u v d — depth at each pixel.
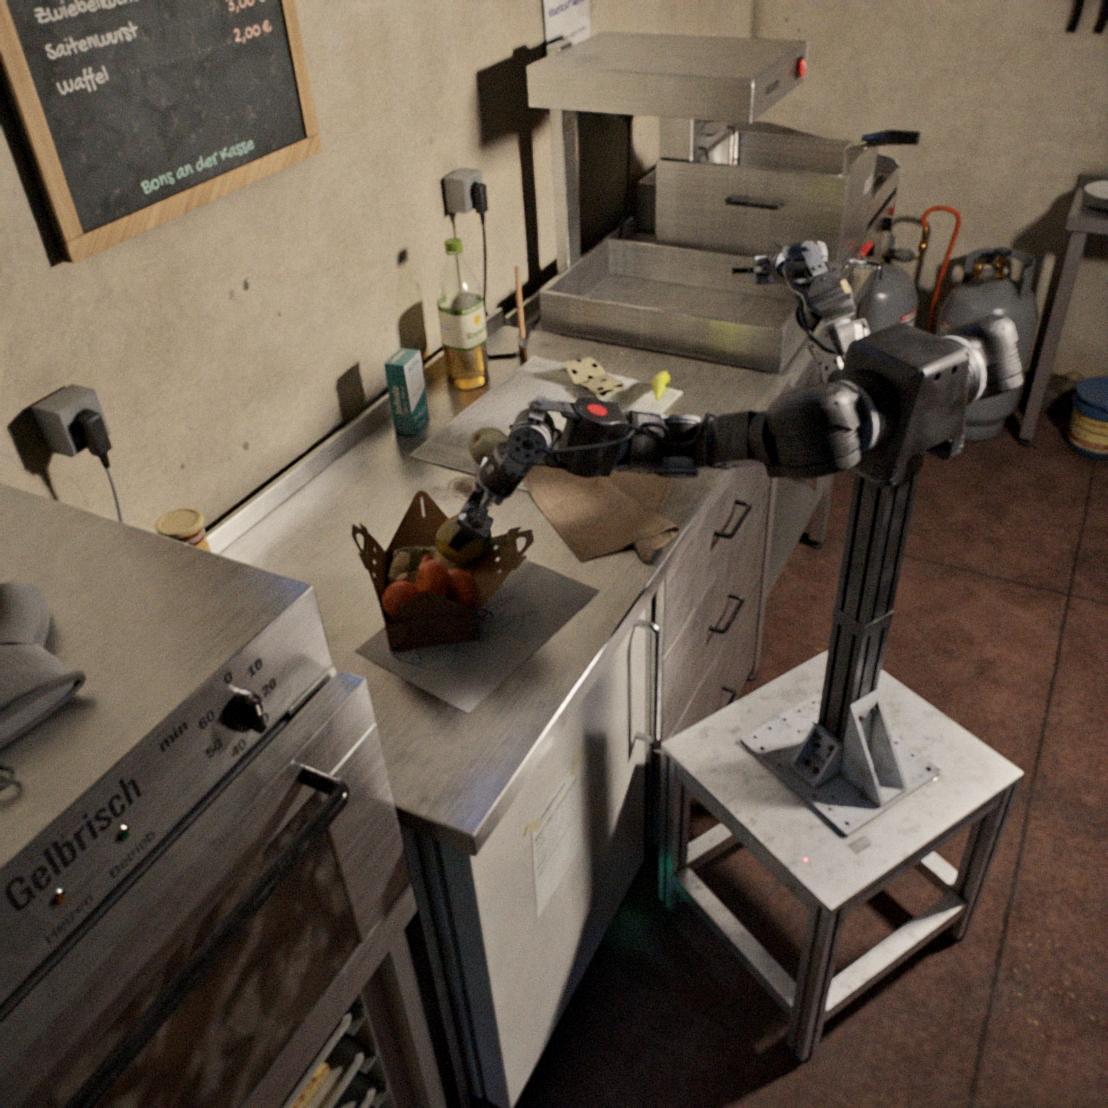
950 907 1.873
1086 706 2.432
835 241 2.203
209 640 0.906
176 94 1.351
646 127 2.742
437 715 1.307
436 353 2.104
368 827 1.087
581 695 1.358
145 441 1.476
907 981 1.908
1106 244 3.146
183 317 1.483
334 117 1.658
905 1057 1.796
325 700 0.989
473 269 2.146
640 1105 1.755
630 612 1.455
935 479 3.231
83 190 1.263
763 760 1.735
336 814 0.914
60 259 1.281
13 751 0.811
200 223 1.466
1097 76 2.918
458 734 1.279
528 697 1.324
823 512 2.889
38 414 1.290
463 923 1.362
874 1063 1.791
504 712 1.305
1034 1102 1.725
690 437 1.397
